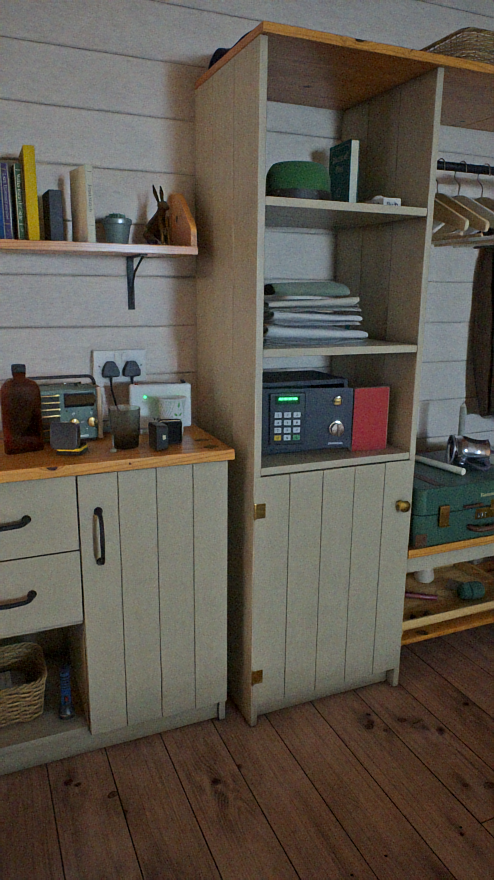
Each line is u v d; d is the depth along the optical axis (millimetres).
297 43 1410
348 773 1597
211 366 1810
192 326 1907
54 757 1624
